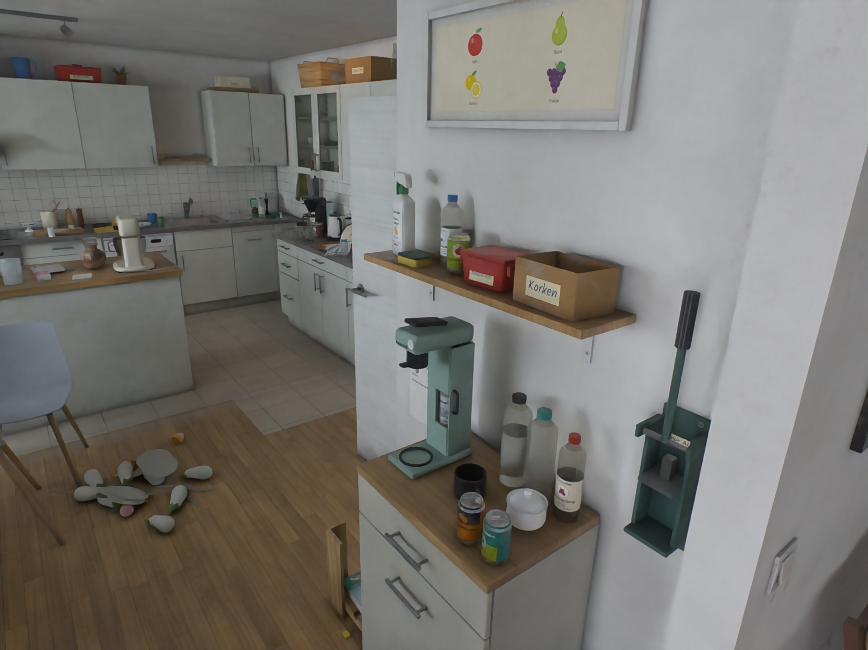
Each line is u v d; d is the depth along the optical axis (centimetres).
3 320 326.0
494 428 176.9
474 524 131.5
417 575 148.1
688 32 107.6
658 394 127.4
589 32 123.6
